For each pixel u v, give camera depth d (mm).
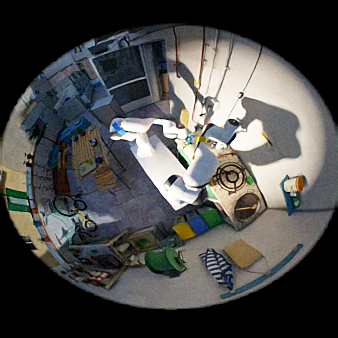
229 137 477
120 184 1858
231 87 535
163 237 1468
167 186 474
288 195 455
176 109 1706
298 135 295
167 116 2296
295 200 398
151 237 1291
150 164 1236
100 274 323
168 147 2041
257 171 874
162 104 2448
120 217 1666
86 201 1759
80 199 1771
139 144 909
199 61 477
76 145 1361
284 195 462
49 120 1682
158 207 1717
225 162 1049
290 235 236
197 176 392
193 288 194
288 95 184
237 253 430
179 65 697
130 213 1691
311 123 144
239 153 1021
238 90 507
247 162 967
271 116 429
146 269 604
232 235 800
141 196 1783
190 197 443
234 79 439
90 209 1706
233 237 753
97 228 1573
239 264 292
